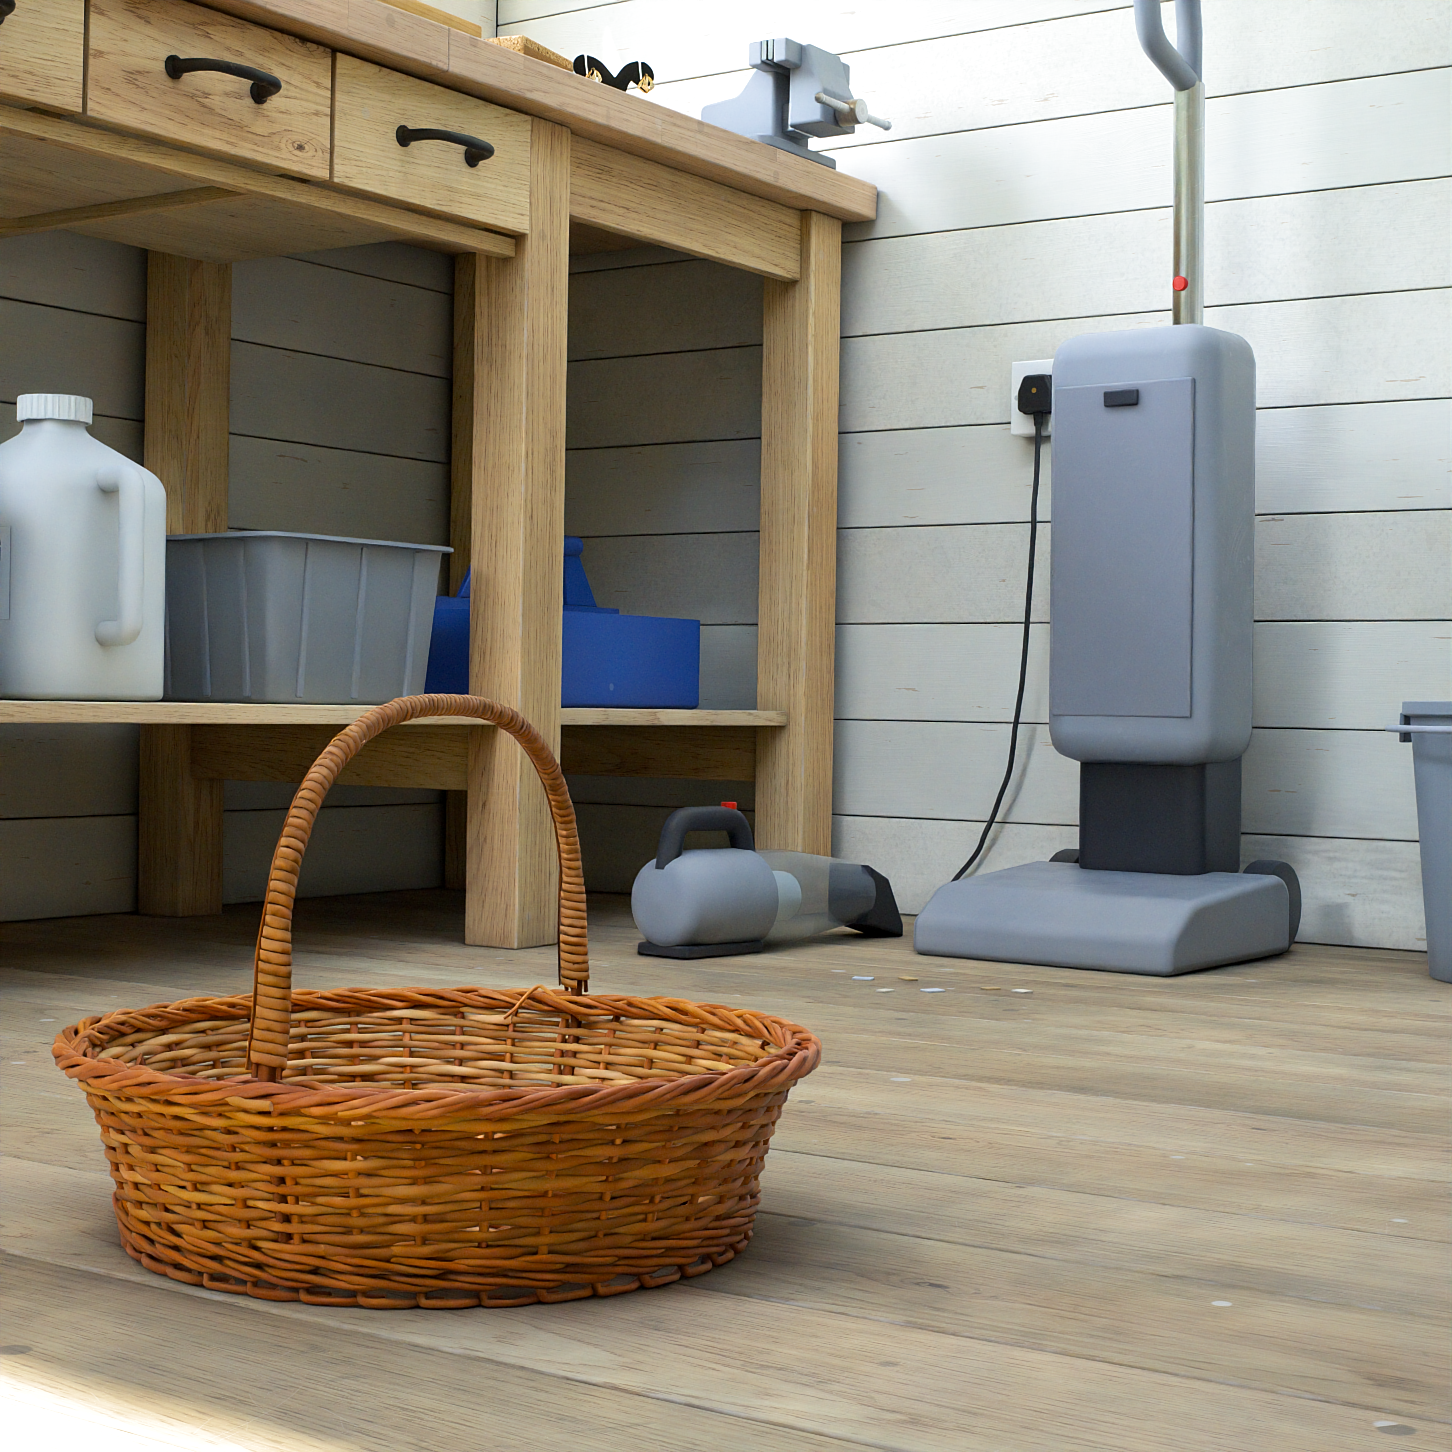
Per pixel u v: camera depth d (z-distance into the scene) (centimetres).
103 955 229.6
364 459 306.4
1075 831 276.6
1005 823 282.0
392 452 310.8
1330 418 259.1
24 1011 188.0
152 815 272.3
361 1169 96.6
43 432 208.7
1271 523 263.0
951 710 286.0
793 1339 94.5
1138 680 245.3
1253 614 250.1
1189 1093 157.3
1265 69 263.2
